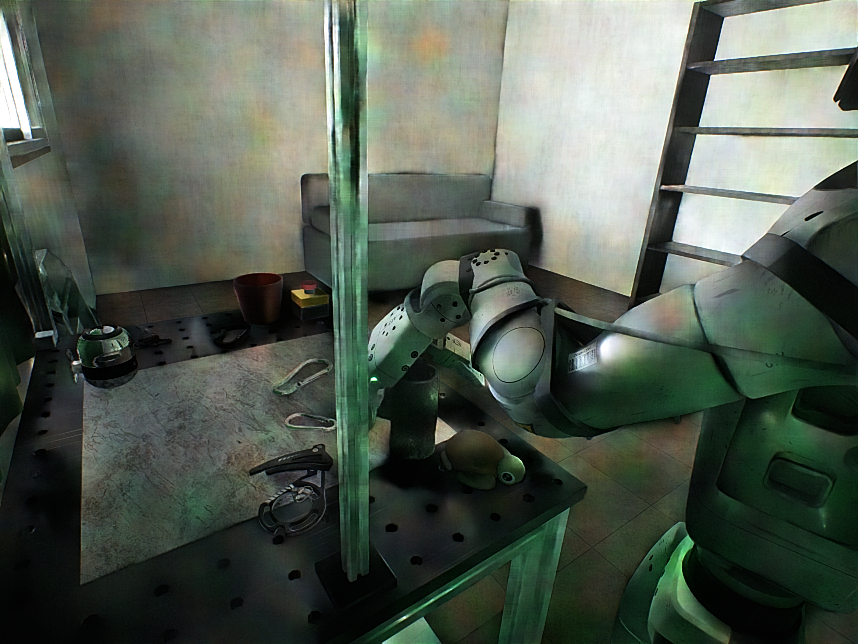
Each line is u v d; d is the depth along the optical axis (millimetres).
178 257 3471
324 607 406
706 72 2964
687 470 1743
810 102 2641
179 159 3263
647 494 1610
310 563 448
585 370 265
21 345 789
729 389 220
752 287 206
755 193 2865
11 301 766
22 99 1708
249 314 992
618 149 3697
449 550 471
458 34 4178
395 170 4275
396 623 448
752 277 207
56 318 1024
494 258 408
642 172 3564
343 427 359
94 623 392
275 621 392
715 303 215
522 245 4300
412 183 4130
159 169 3214
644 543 1404
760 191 2930
